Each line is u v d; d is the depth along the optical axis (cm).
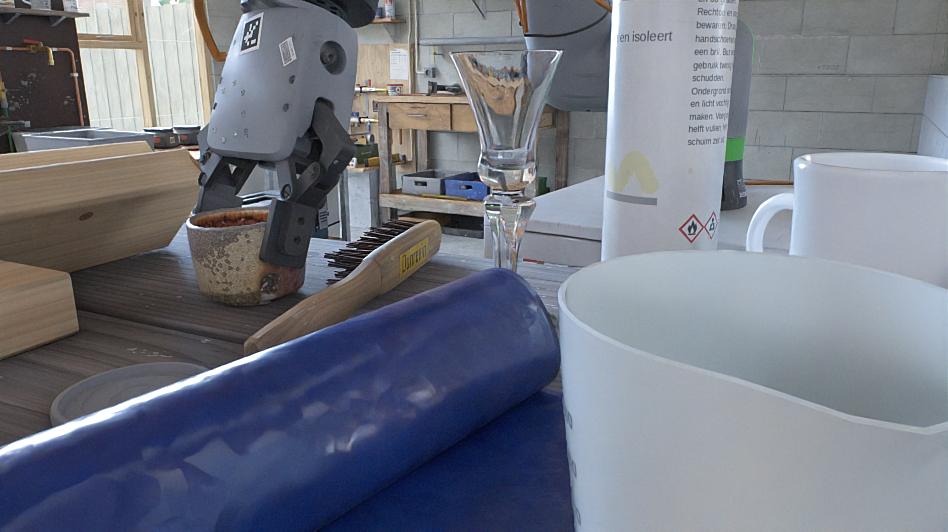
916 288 17.7
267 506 21.2
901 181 32.7
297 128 44.3
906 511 12.6
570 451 16.8
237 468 20.9
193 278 53.7
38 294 39.9
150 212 55.7
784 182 116.8
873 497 12.2
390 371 26.2
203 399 21.6
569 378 15.8
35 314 39.8
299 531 22.4
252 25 47.6
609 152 39.2
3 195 45.0
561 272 54.9
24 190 46.2
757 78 407.9
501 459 28.7
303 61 44.5
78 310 46.7
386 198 479.2
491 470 27.9
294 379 23.6
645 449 13.8
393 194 477.8
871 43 378.0
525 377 31.8
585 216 93.4
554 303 47.7
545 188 470.3
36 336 40.0
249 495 20.9
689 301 20.9
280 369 23.8
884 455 11.2
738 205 98.0
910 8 366.5
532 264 57.2
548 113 457.1
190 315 45.6
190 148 226.9
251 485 21.0
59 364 38.1
